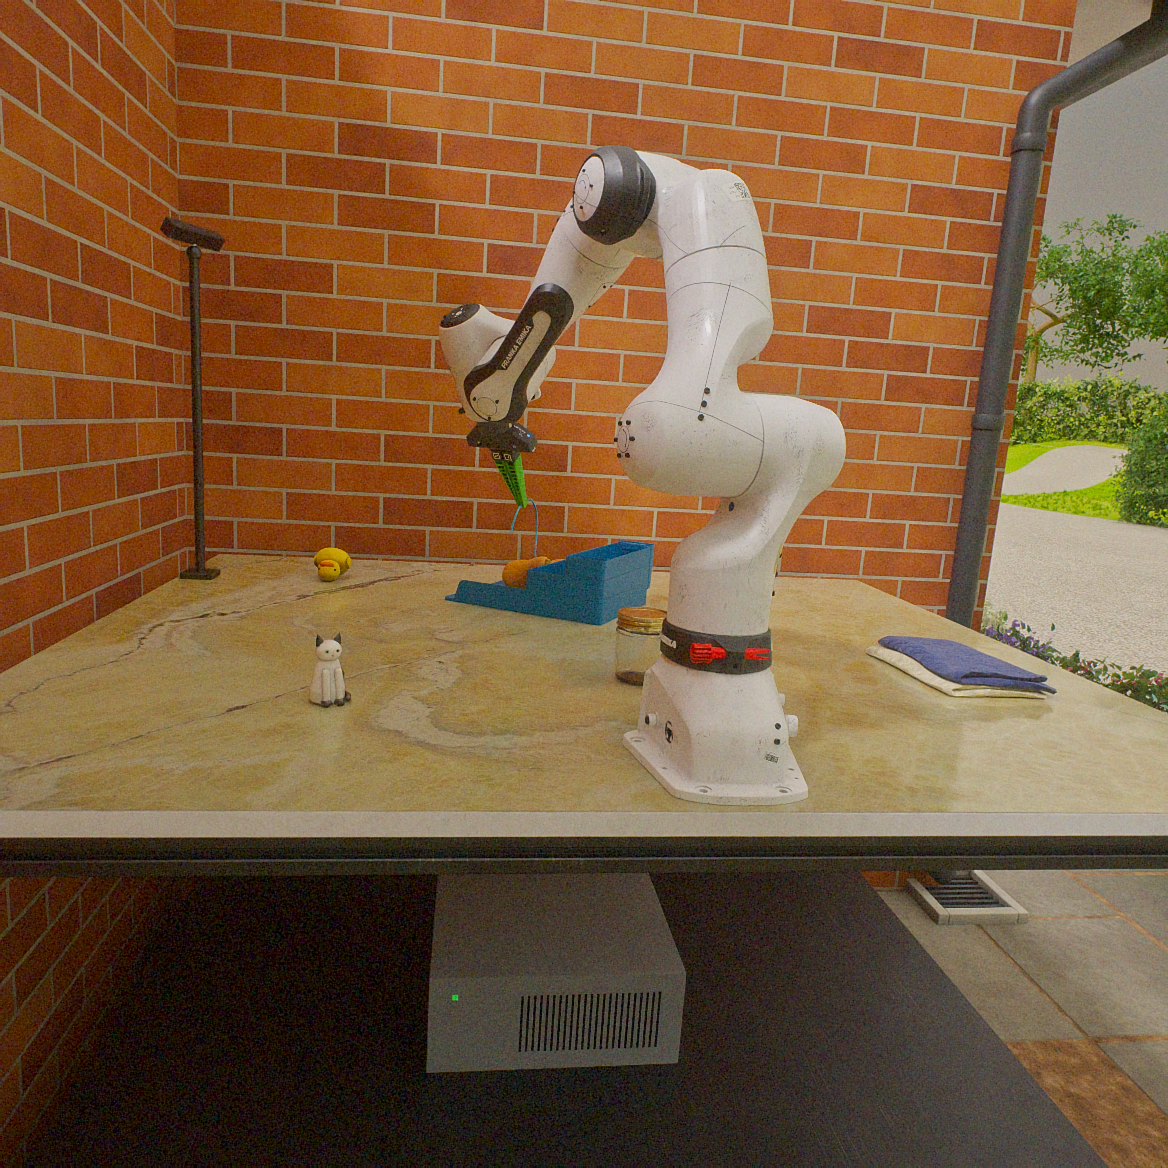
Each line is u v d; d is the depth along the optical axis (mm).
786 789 836
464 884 1584
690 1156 1223
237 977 1540
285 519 2044
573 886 1601
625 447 846
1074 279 43973
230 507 2023
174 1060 1338
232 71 1849
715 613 879
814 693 1182
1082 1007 1981
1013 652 1497
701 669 876
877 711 1121
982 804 850
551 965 1365
